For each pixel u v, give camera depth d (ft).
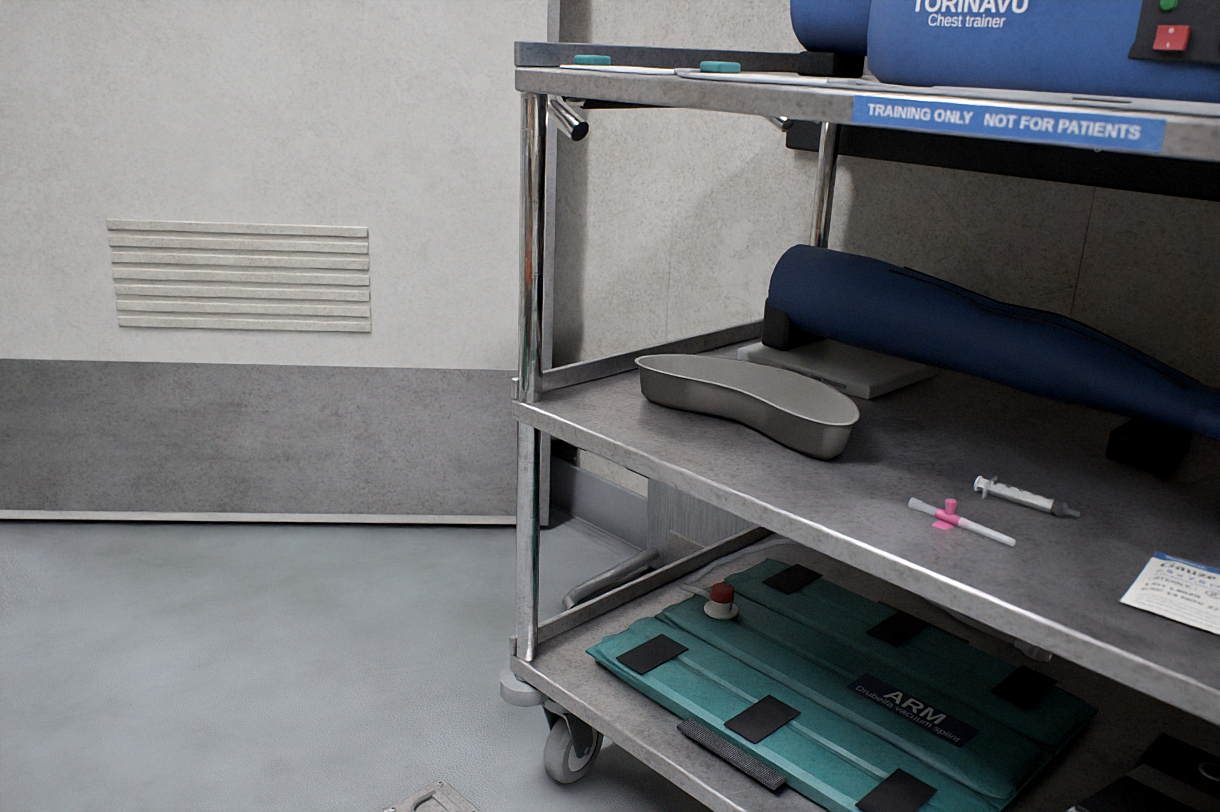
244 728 4.188
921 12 2.716
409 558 5.602
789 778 3.096
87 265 5.309
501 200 5.330
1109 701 3.615
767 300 3.883
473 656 4.744
